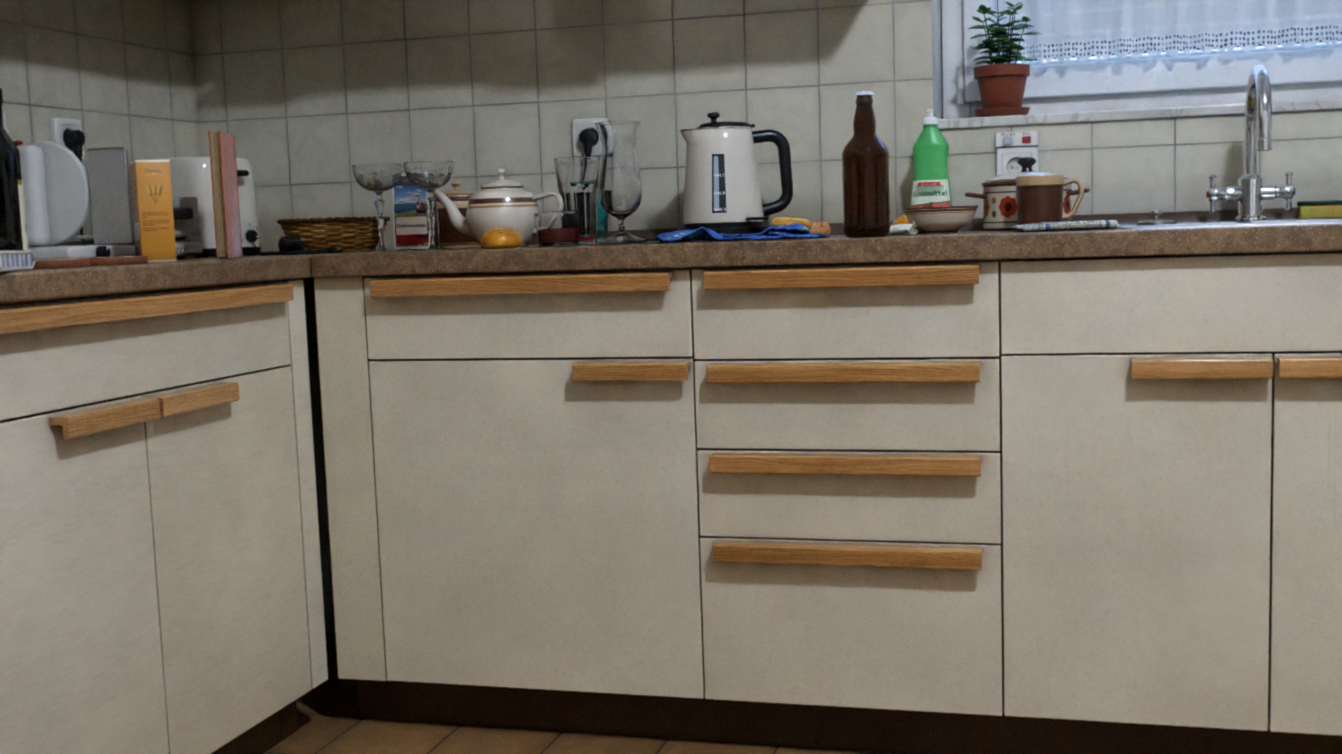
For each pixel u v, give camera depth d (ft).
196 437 7.265
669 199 9.683
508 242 8.224
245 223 8.982
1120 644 7.328
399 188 9.039
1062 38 9.348
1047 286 7.222
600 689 8.131
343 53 10.200
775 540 7.755
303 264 8.165
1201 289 7.028
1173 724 7.303
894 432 7.514
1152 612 7.267
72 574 6.355
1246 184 8.340
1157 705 7.314
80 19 9.307
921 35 9.118
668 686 8.018
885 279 7.338
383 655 8.488
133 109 9.833
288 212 10.460
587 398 7.951
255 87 10.416
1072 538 7.332
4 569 5.948
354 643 8.531
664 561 7.940
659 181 9.687
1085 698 7.407
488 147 9.988
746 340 7.671
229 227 7.875
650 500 7.921
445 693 8.657
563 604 8.132
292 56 10.309
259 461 7.831
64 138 9.086
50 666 6.215
